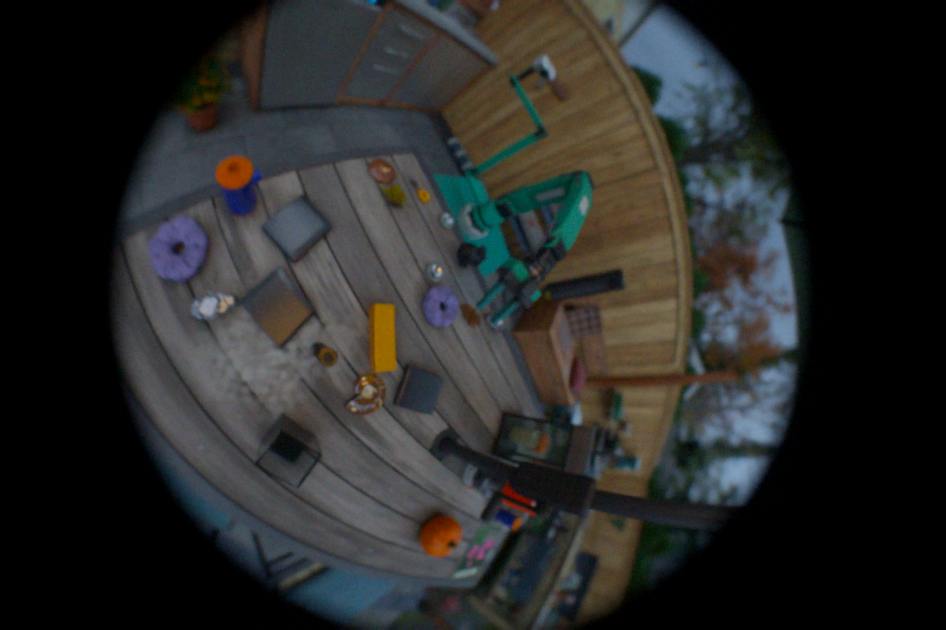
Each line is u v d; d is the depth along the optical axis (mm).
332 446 293
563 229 438
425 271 537
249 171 187
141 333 95
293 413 262
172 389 119
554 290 1874
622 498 175
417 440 441
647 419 2124
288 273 302
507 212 817
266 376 244
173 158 333
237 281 230
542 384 2229
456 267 621
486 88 1457
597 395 2537
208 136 451
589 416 2835
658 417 1985
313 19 343
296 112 821
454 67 1152
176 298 147
